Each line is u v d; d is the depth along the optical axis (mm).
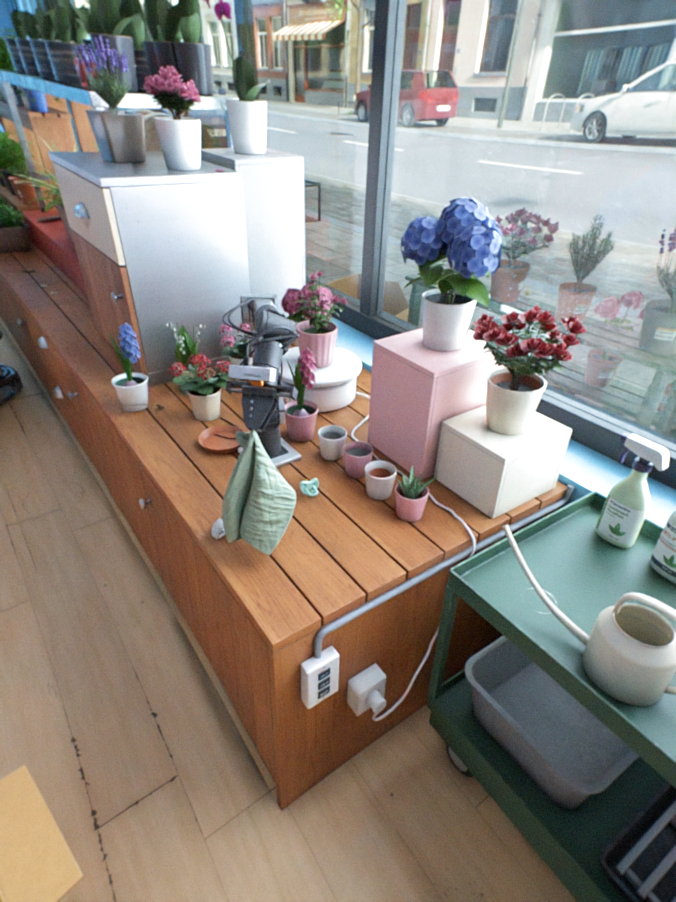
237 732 1557
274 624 1107
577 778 1284
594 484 1485
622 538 1269
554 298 4734
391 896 1274
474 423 1424
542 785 1242
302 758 1345
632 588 1184
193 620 1650
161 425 1747
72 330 2361
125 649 1774
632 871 1141
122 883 1292
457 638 1550
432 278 1337
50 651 1771
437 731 1435
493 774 1266
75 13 3073
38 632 1830
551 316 1255
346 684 1307
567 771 1295
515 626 1049
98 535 2208
